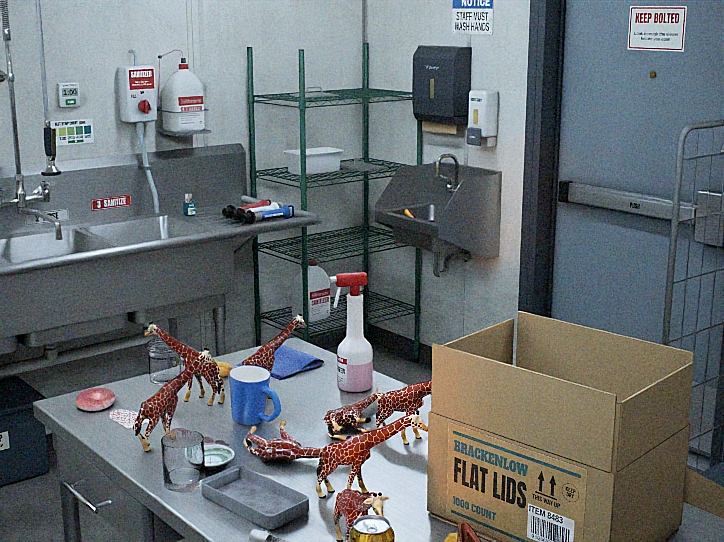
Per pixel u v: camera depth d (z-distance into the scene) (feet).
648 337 13.686
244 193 15.667
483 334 5.944
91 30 13.787
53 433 7.547
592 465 4.988
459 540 5.055
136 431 6.682
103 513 6.830
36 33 13.316
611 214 13.835
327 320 17.526
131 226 14.272
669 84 12.781
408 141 16.376
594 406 4.913
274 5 15.562
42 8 13.299
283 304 16.845
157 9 14.342
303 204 14.785
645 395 5.015
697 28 12.340
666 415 5.247
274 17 15.606
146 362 15.395
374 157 17.124
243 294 16.288
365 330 17.914
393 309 17.398
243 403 7.036
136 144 14.560
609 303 14.115
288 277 16.798
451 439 5.607
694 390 13.237
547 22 13.747
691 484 10.106
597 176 13.915
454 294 16.114
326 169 15.545
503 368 5.259
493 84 14.706
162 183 14.727
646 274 13.542
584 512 5.074
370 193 17.369
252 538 5.510
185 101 14.334
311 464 6.518
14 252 13.263
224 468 6.464
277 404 6.967
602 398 4.873
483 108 14.524
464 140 15.357
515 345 15.231
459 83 14.888
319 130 16.593
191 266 13.069
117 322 12.631
